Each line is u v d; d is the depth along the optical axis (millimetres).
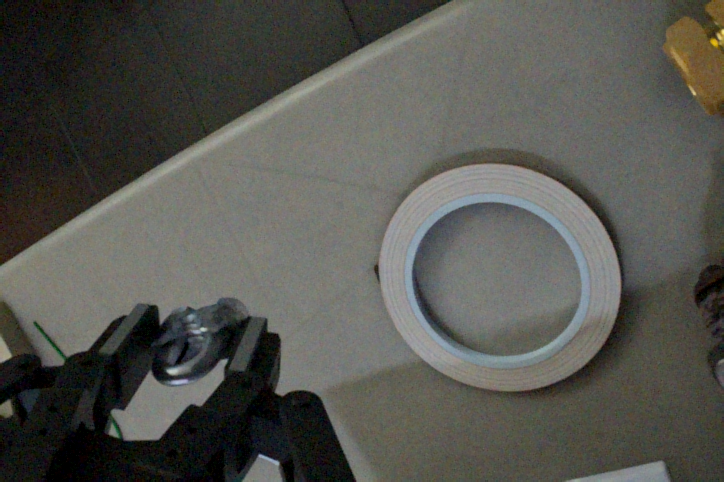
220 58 1294
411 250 269
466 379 283
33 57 1522
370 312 297
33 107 1591
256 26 1231
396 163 262
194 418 147
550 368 263
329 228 288
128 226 343
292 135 277
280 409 164
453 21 229
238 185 300
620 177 226
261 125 282
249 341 194
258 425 167
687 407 248
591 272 239
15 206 1784
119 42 1388
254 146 288
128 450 142
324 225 289
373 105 256
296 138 277
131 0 1329
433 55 237
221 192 306
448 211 255
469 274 268
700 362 239
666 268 231
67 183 1644
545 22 215
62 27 1442
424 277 278
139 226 339
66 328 407
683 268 228
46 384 168
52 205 1706
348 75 256
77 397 149
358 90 256
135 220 339
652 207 225
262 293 320
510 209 249
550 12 213
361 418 326
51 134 1599
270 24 1217
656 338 243
